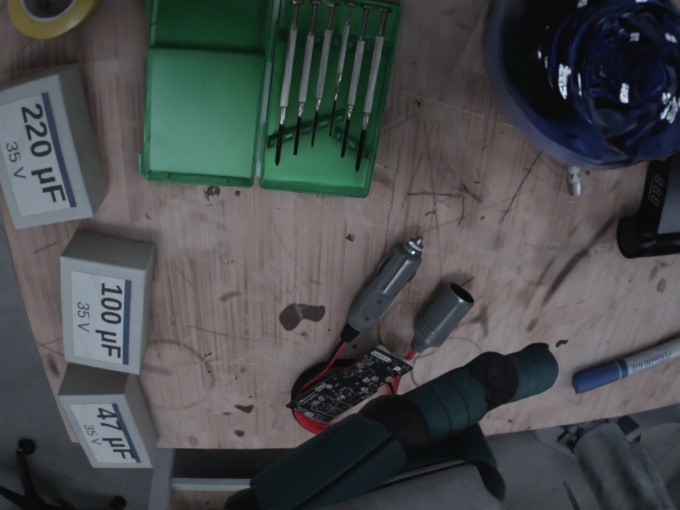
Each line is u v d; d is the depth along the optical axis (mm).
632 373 433
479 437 156
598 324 420
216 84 294
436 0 284
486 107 319
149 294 347
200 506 1422
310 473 123
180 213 332
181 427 426
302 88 295
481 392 153
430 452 189
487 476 133
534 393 167
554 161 342
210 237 343
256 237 347
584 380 432
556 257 381
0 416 1452
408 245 344
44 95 251
